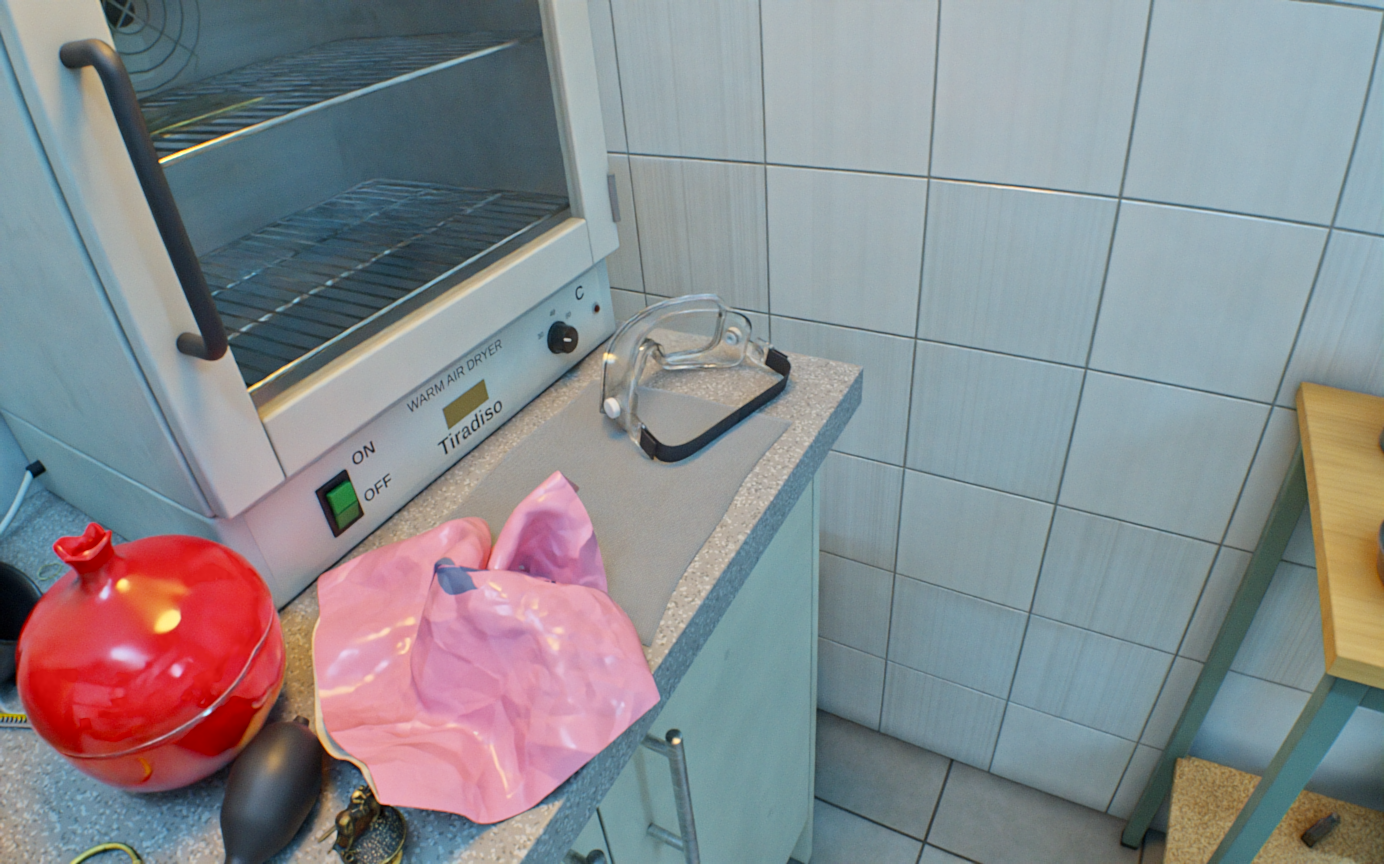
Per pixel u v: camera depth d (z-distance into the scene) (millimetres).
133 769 369
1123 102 739
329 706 450
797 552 816
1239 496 883
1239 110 690
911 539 1162
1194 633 1004
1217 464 876
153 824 404
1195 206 754
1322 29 621
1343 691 532
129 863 385
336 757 395
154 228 388
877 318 1000
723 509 583
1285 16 631
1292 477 792
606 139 1059
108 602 372
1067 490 993
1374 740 940
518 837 391
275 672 430
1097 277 840
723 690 707
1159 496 933
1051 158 801
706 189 1023
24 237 404
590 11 969
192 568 404
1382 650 501
